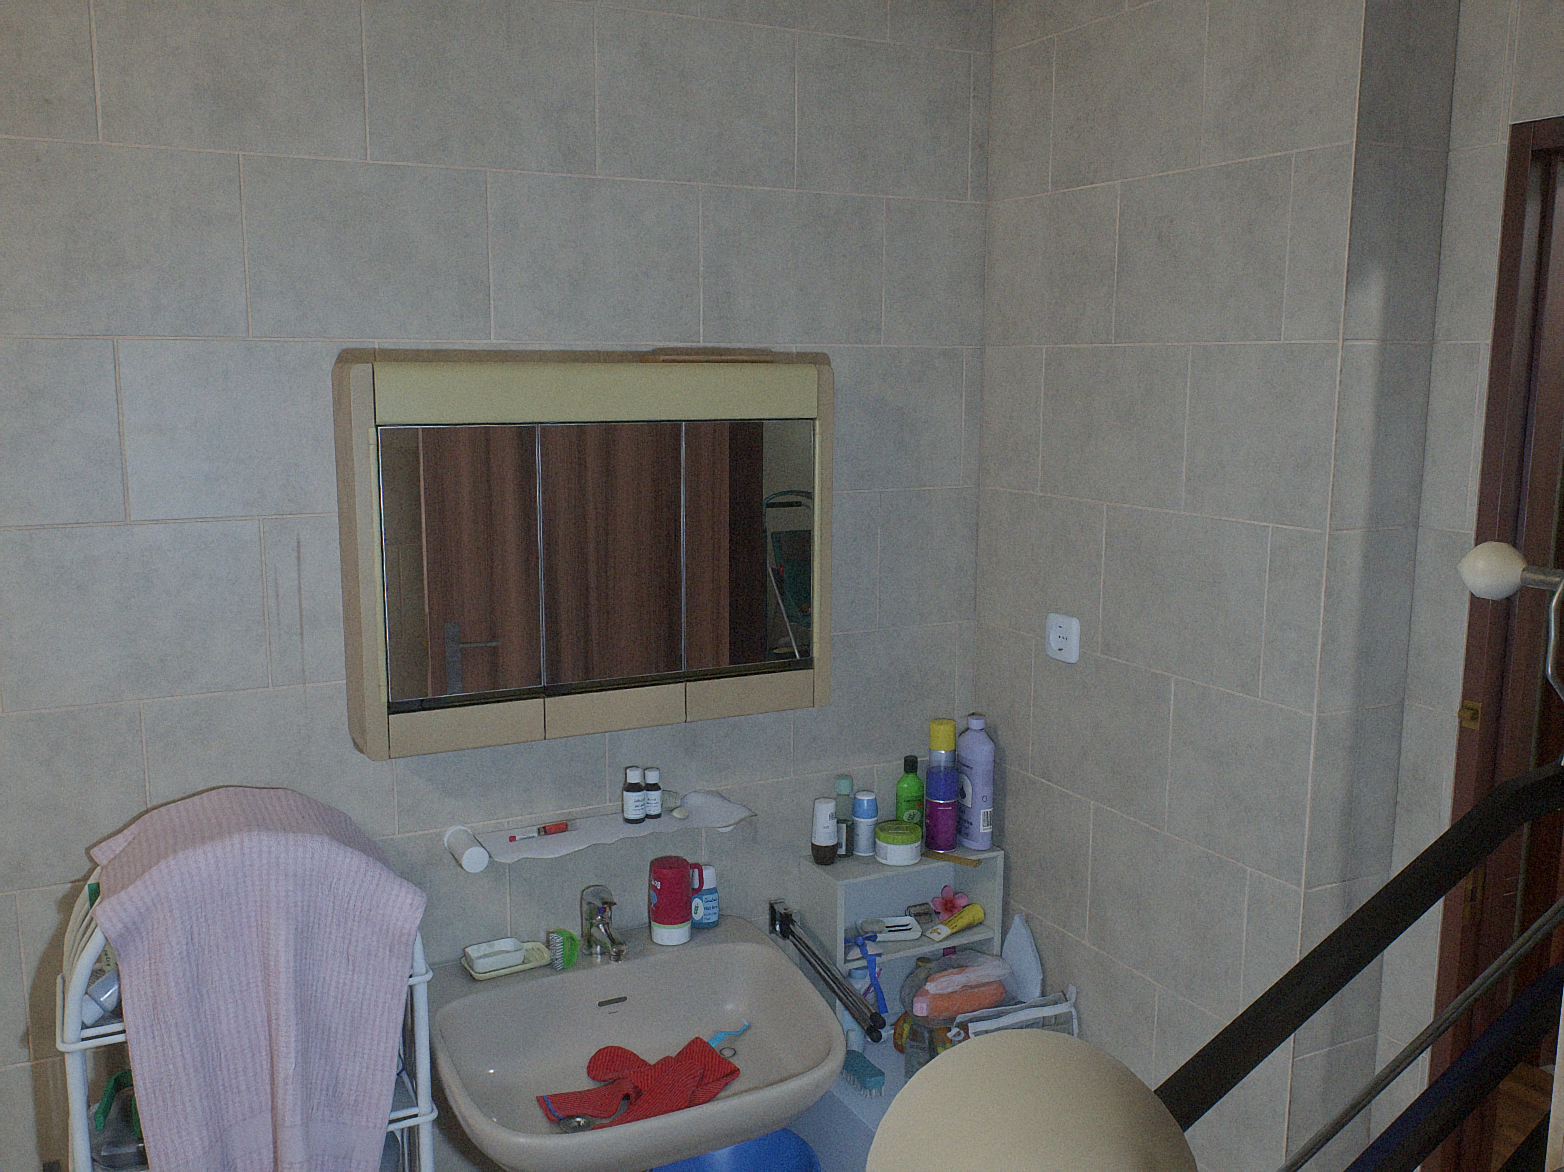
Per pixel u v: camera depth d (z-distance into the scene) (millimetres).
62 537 1889
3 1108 1961
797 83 2285
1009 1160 349
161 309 1903
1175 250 2082
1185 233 2061
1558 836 3404
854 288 2390
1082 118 2247
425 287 2060
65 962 1913
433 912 2208
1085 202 2255
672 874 2280
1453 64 1844
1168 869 2191
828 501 2261
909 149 2399
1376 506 1901
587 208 2155
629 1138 1837
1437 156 1856
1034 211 2373
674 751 2362
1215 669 2069
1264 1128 2047
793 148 2299
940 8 2386
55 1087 1988
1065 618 2360
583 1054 2195
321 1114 1875
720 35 2212
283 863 1800
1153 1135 367
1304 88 1849
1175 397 2104
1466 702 1901
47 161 1816
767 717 2436
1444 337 1889
